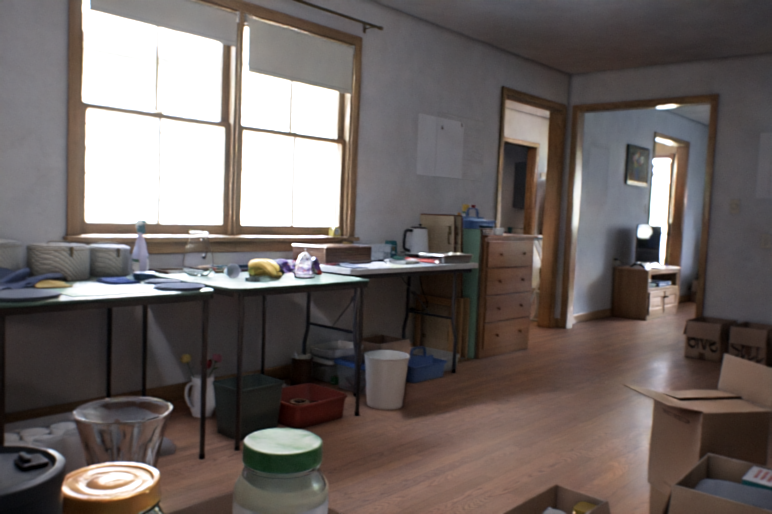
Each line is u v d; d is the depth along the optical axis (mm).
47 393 3204
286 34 4046
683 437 2057
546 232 6691
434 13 4787
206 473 2720
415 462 2936
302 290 3172
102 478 498
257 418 3163
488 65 5607
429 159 5141
